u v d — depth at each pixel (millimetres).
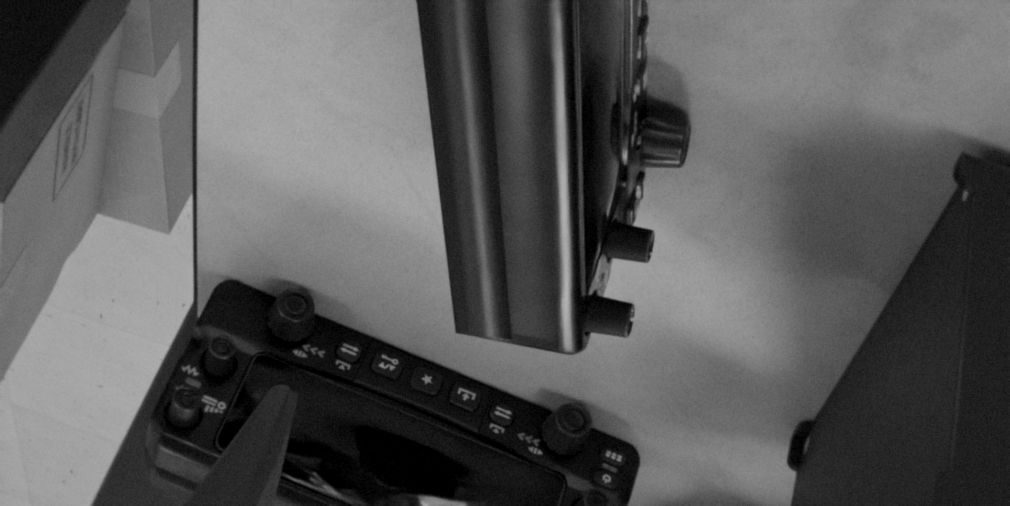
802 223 403
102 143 1288
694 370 461
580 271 350
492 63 307
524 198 333
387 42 397
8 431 2413
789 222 404
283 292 479
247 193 457
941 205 385
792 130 381
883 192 387
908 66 356
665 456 497
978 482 310
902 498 341
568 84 307
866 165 382
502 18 297
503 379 490
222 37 411
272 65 414
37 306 1291
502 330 369
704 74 375
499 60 306
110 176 1340
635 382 473
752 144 388
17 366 2251
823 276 416
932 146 371
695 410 475
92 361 2176
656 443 493
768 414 466
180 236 1898
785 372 450
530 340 369
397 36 394
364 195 443
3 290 1153
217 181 457
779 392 457
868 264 408
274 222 464
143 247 1937
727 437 481
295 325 477
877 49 355
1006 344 331
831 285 417
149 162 1310
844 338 432
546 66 303
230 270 488
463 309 367
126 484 845
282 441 173
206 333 478
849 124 374
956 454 313
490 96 314
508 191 333
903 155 376
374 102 414
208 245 481
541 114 313
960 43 346
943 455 320
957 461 312
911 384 363
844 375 438
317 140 432
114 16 918
